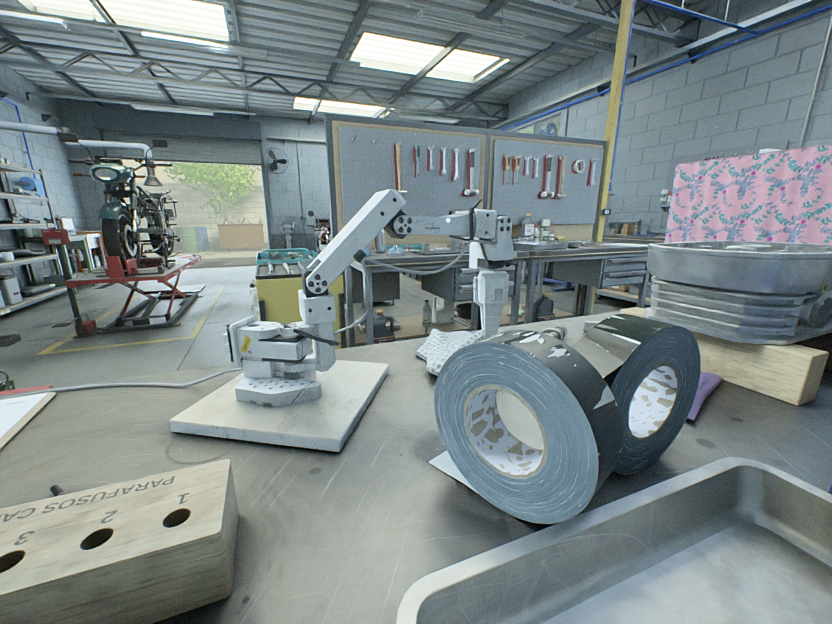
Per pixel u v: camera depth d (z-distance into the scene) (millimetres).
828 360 492
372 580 210
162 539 186
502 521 250
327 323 395
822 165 1410
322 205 8929
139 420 380
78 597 171
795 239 1505
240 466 308
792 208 1508
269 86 6265
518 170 2797
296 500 270
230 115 7785
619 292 4539
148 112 7265
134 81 6004
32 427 368
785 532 236
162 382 469
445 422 286
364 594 202
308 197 8762
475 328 2947
